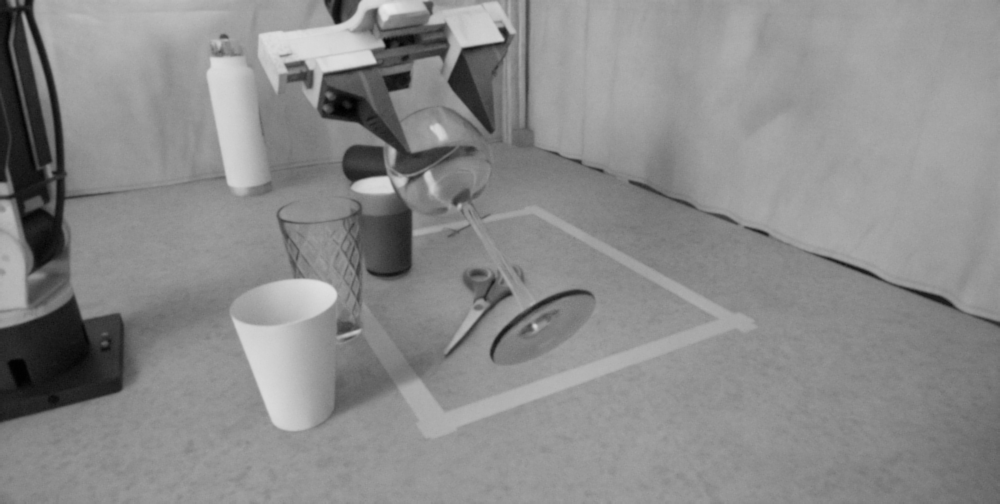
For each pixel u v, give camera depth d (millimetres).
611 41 1145
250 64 1050
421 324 674
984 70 637
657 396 552
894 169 741
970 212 680
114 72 1064
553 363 602
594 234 915
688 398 549
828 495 444
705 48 948
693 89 985
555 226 947
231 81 1015
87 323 650
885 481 456
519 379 578
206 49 1013
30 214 537
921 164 705
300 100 1237
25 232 519
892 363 598
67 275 584
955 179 683
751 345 629
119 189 1130
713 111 948
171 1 1076
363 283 769
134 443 501
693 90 985
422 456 484
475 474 466
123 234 930
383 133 417
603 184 1146
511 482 458
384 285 763
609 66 1164
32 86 514
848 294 731
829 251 831
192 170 1184
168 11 1078
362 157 1112
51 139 1062
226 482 460
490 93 449
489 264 819
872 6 718
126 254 859
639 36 1067
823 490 448
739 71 907
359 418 527
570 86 1271
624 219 973
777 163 879
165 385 574
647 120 1104
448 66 466
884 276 768
